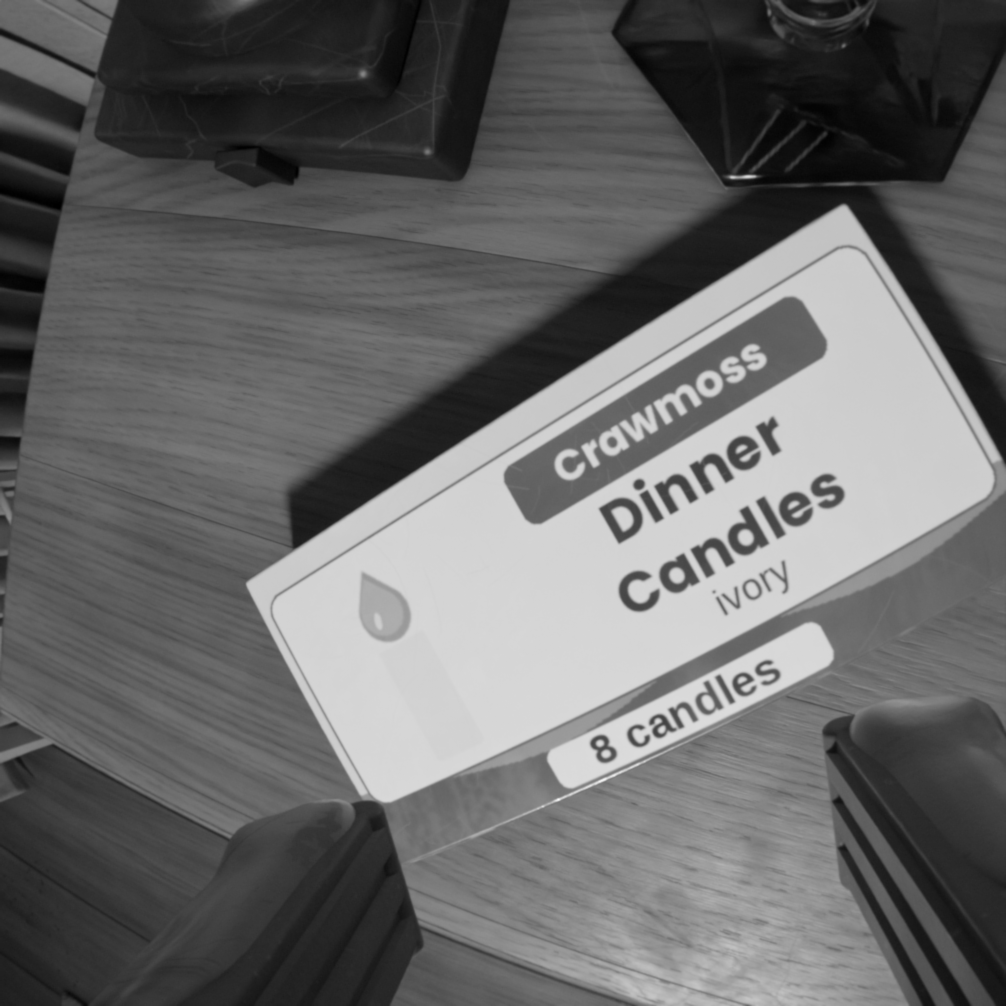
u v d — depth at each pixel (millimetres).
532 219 223
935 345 169
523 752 206
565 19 216
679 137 209
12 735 766
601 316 219
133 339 270
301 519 252
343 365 244
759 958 215
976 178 185
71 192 277
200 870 985
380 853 64
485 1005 868
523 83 221
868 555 177
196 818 276
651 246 213
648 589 194
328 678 223
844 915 207
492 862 240
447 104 203
